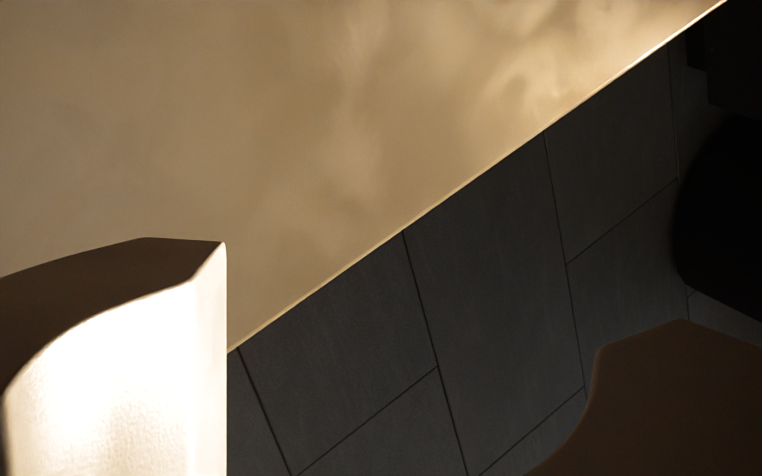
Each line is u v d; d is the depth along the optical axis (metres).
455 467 1.998
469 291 1.844
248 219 0.306
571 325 2.066
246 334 0.321
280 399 1.657
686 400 0.112
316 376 1.688
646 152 2.018
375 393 1.787
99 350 0.120
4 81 0.249
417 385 1.848
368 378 1.764
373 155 0.327
